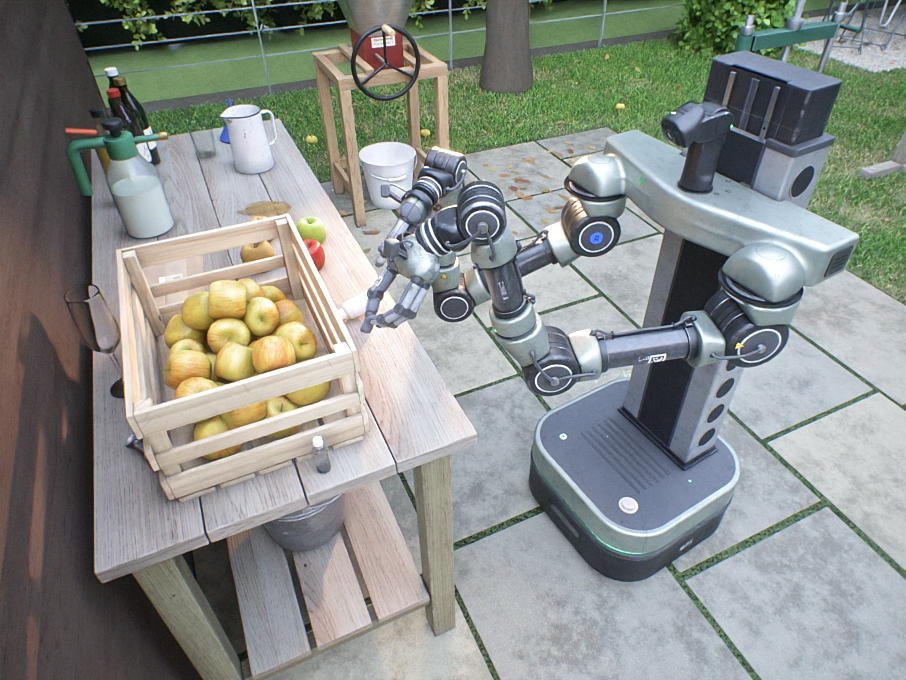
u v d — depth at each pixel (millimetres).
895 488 1937
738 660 1540
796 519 1852
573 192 1361
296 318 1206
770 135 1142
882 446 2067
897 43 5828
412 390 1142
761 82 1122
